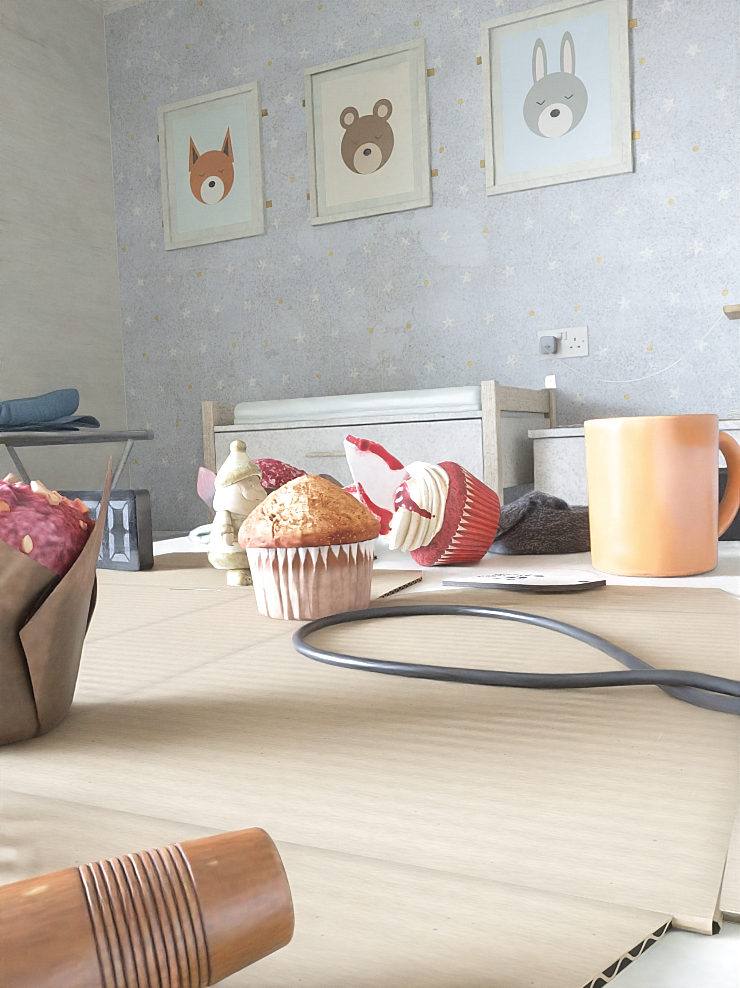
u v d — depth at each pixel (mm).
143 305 3269
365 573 442
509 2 2602
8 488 257
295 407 2426
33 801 217
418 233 2775
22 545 244
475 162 2679
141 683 325
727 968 142
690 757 227
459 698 289
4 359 2845
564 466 2205
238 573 551
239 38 3013
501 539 665
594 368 2564
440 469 608
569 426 2225
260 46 2979
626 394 2529
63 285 3072
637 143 2471
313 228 2937
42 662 254
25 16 2941
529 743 243
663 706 271
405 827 193
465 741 247
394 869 174
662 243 2460
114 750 252
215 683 320
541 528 653
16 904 120
